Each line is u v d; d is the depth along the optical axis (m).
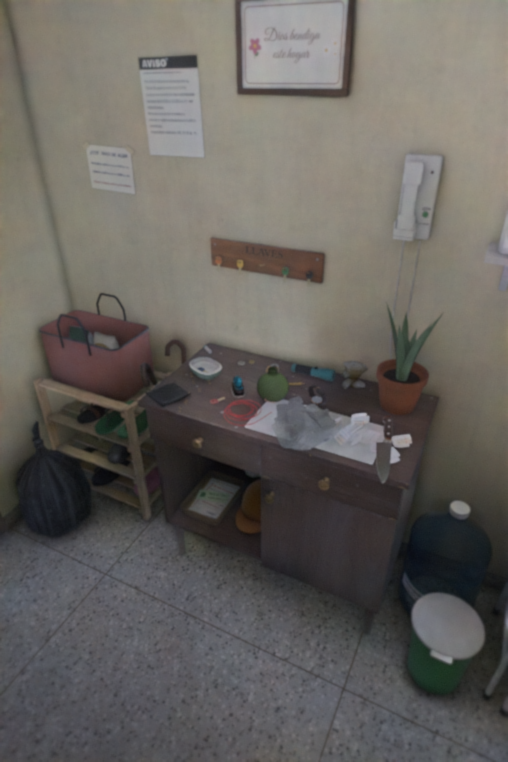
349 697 1.649
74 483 2.130
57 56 1.713
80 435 2.422
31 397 2.208
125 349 1.946
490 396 1.608
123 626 1.865
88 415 2.234
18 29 1.730
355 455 1.438
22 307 2.057
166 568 2.075
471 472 1.775
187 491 2.094
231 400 1.678
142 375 1.808
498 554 1.895
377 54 1.299
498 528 1.838
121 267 2.045
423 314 1.577
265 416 1.597
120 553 2.141
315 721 1.590
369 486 1.426
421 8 1.213
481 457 1.729
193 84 1.548
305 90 1.402
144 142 1.723
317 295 1.710
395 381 1.569
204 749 1.529
